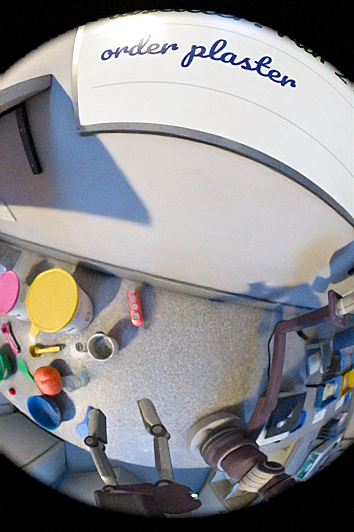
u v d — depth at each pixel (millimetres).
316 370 343
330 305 161
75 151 148
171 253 317
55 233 336
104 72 55
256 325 441
